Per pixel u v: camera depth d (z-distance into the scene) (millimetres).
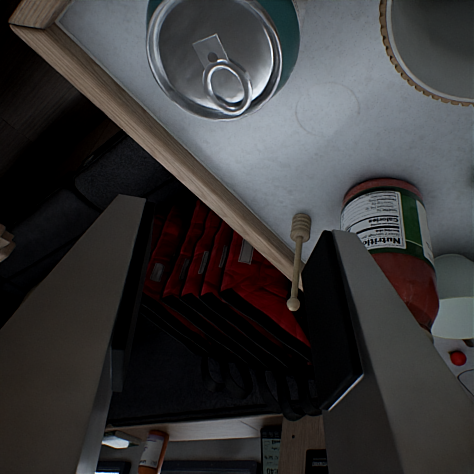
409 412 58
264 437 1118
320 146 365
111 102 343
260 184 412
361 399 65
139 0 296
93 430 54
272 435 1107
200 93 178
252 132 366
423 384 62
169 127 378
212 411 1079
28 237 1379
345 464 67
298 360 613
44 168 1786
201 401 1111
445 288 394
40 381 50
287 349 595
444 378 64
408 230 331
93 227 72
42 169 1793
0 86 1493
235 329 626
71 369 52
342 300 74
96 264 66
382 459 57
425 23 225
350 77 312
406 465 52
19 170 1824
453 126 328
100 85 335
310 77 318
